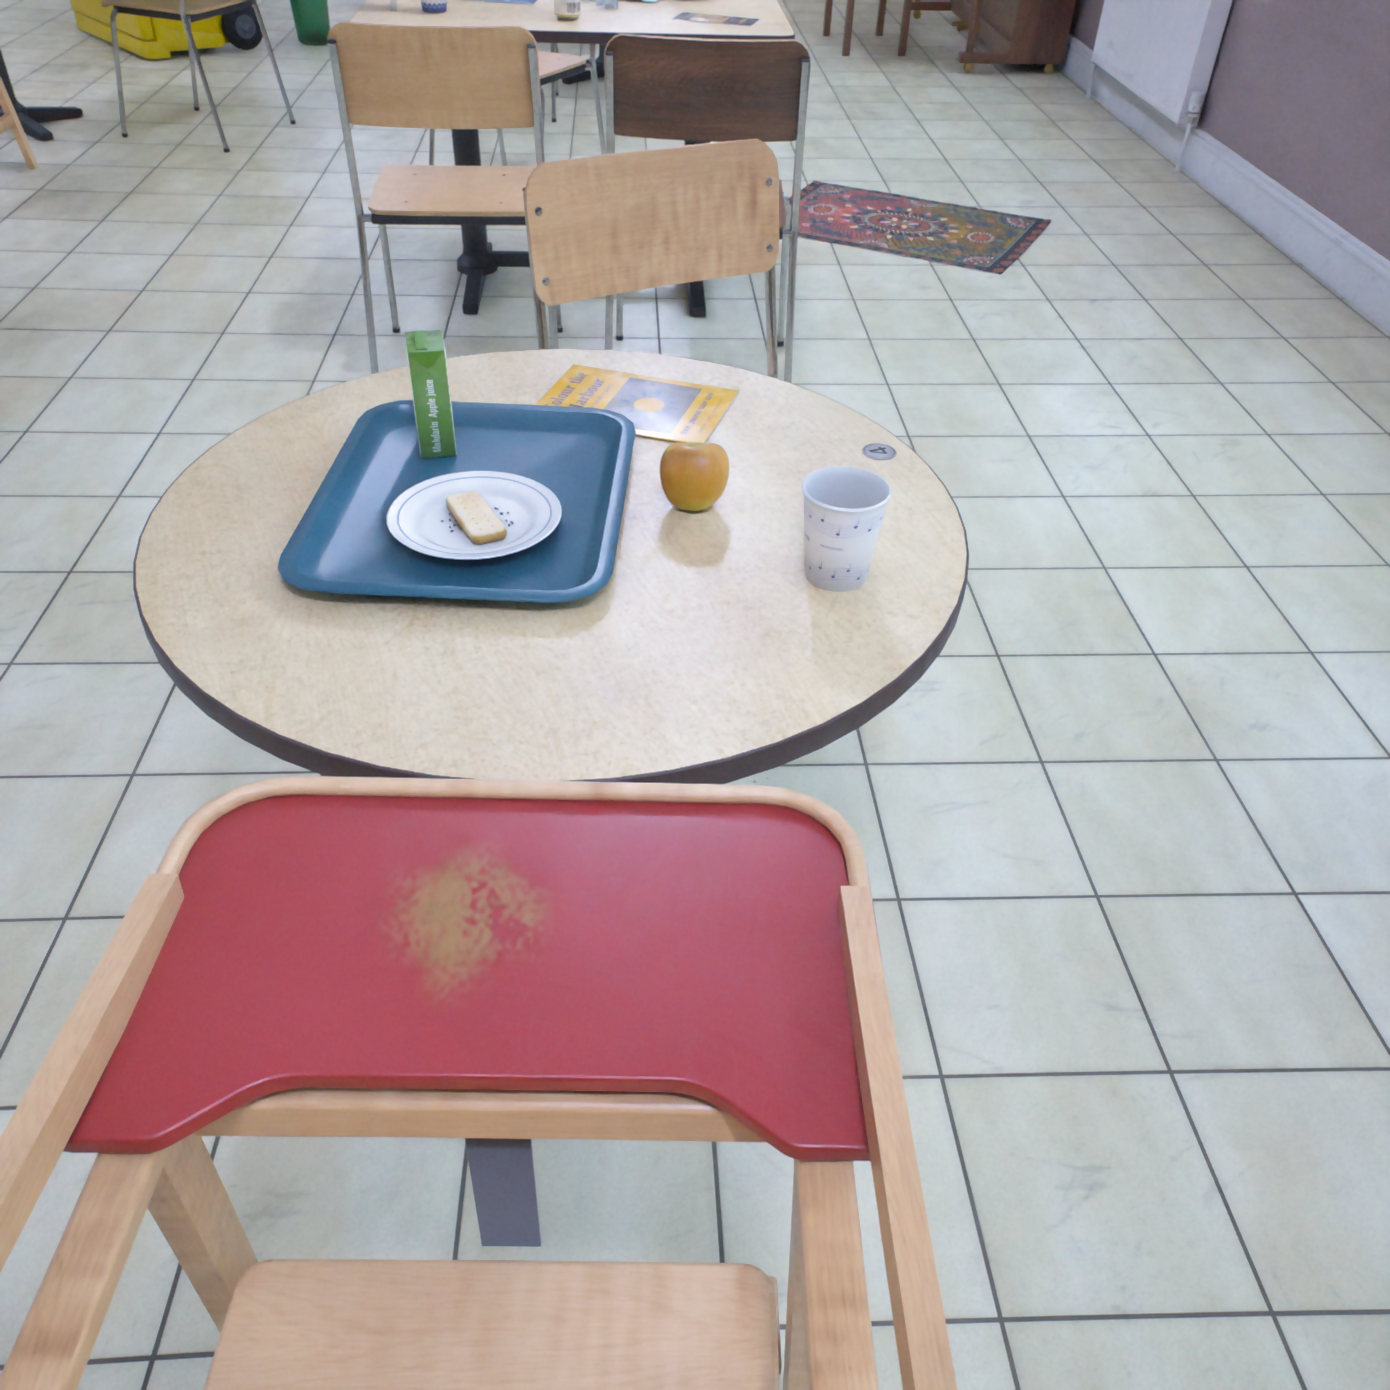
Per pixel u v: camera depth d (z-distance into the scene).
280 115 5.081
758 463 1.288
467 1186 1.428
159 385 3.072
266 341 3.304
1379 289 3.588
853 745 2.062
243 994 0.719
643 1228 1.393
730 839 0.829
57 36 6.019
